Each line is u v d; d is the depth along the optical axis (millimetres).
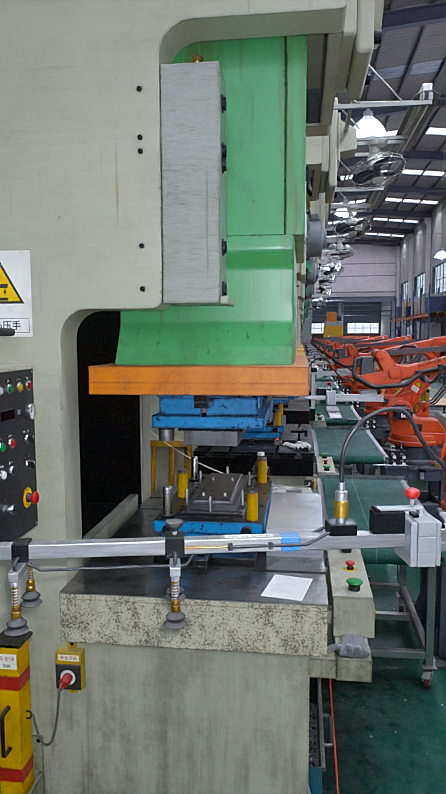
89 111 1900
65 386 2031
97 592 1935
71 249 1950
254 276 2105
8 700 2018
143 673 2061
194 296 1920
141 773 2097
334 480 4463
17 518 1842
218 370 1960
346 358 5956
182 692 2050
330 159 4386
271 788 2045
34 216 1954
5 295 1990
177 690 2052
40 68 1906
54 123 1917
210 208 1888
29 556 1062
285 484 4379
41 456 2030
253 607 1866
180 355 2103
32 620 2091
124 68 1875
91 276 1950
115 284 1943
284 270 2091
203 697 2043
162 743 2077
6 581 2089
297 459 4230
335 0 1783
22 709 2032
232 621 1879
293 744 2020
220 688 2032
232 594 1916
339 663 2160
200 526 2246
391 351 3735
